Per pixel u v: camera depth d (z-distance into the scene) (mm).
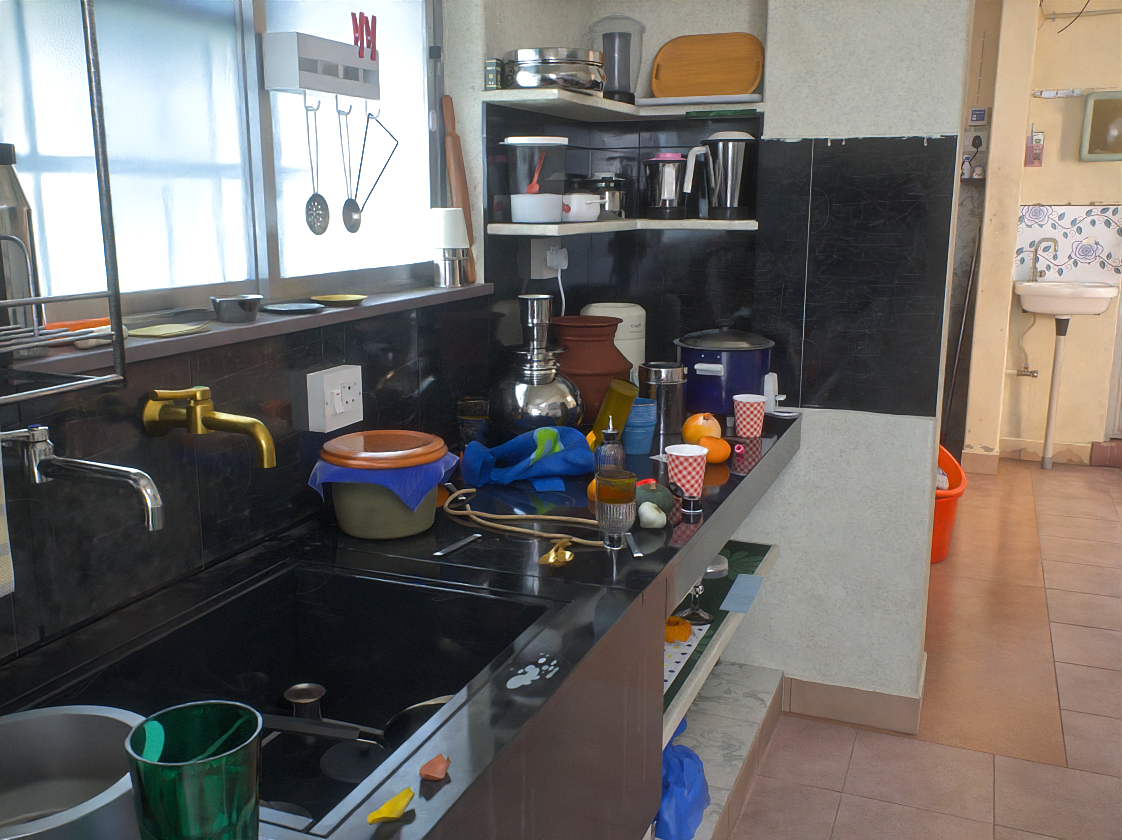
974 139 5383
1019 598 3494
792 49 2421
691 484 1824
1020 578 3675
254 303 1563
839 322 2492
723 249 2692
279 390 1621
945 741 2581
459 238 2147
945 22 2294
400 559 1531
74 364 1242
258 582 1446
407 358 1973
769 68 2447
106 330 1315
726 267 2698
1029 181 5080
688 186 2558
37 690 1140
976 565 3802
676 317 2772
